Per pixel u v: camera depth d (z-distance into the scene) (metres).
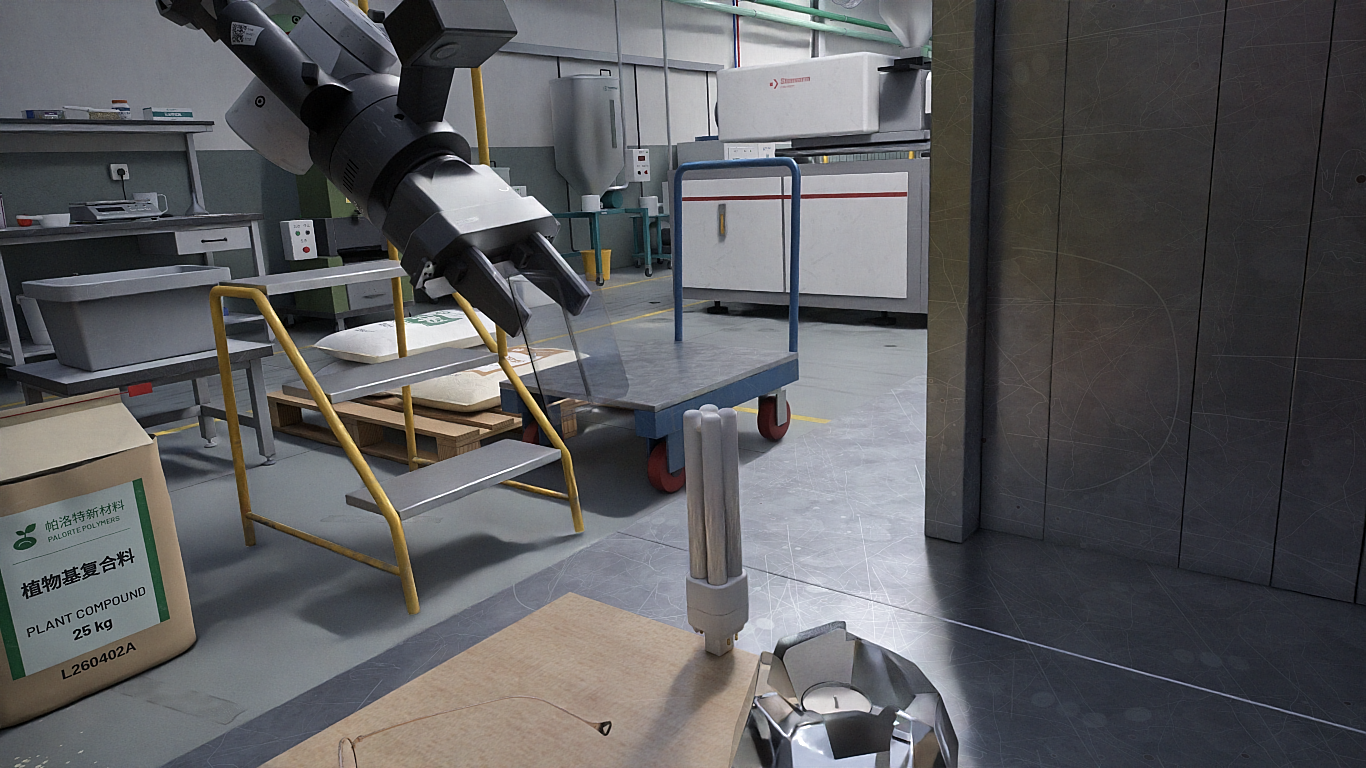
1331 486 0.620
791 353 3.104
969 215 0.692
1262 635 0.592
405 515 1.968
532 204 0.625
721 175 5.578
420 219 0.574
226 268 2.965
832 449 1.018
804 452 1.012
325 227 5.699
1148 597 0.649
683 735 0.514
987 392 0.753
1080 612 0.633
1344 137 0.576
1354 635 0.587
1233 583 0.664
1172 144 0.635
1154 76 0.632
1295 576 0.645
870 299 5.145
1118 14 0.638
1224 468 0.658
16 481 1.752
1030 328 0.721
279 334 2.057
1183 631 0.601
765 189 5.402
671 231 5.904
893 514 0.823
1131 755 0.481
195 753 0.520
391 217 0.588
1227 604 0.634
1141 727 0.504
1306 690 0.531
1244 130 0.607
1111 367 0.690
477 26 0.553
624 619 0.651
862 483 0.906
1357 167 0.575
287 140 0.635
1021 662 0.574
